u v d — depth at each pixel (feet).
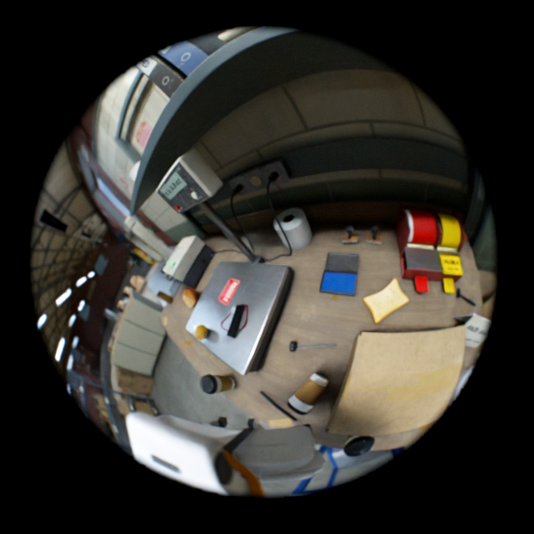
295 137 1.136
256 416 0.859
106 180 3.007
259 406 0.927
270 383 1.050
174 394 4.046
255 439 0.239
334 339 1.042
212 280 1.903
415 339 0.406
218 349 1.242
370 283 1.127
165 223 4.500
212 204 2.498
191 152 0.729
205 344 1.348
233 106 0.774
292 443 0.199
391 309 0.860
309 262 1.621
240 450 0.173
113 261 37.276
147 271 16.932
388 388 0.348
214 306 1.606
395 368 0.395
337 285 1.261
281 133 1.143
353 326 1.017
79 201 7.166
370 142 0.752
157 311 6.042
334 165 1.158
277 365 1.137
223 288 1.702
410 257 0.820
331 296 1.278
